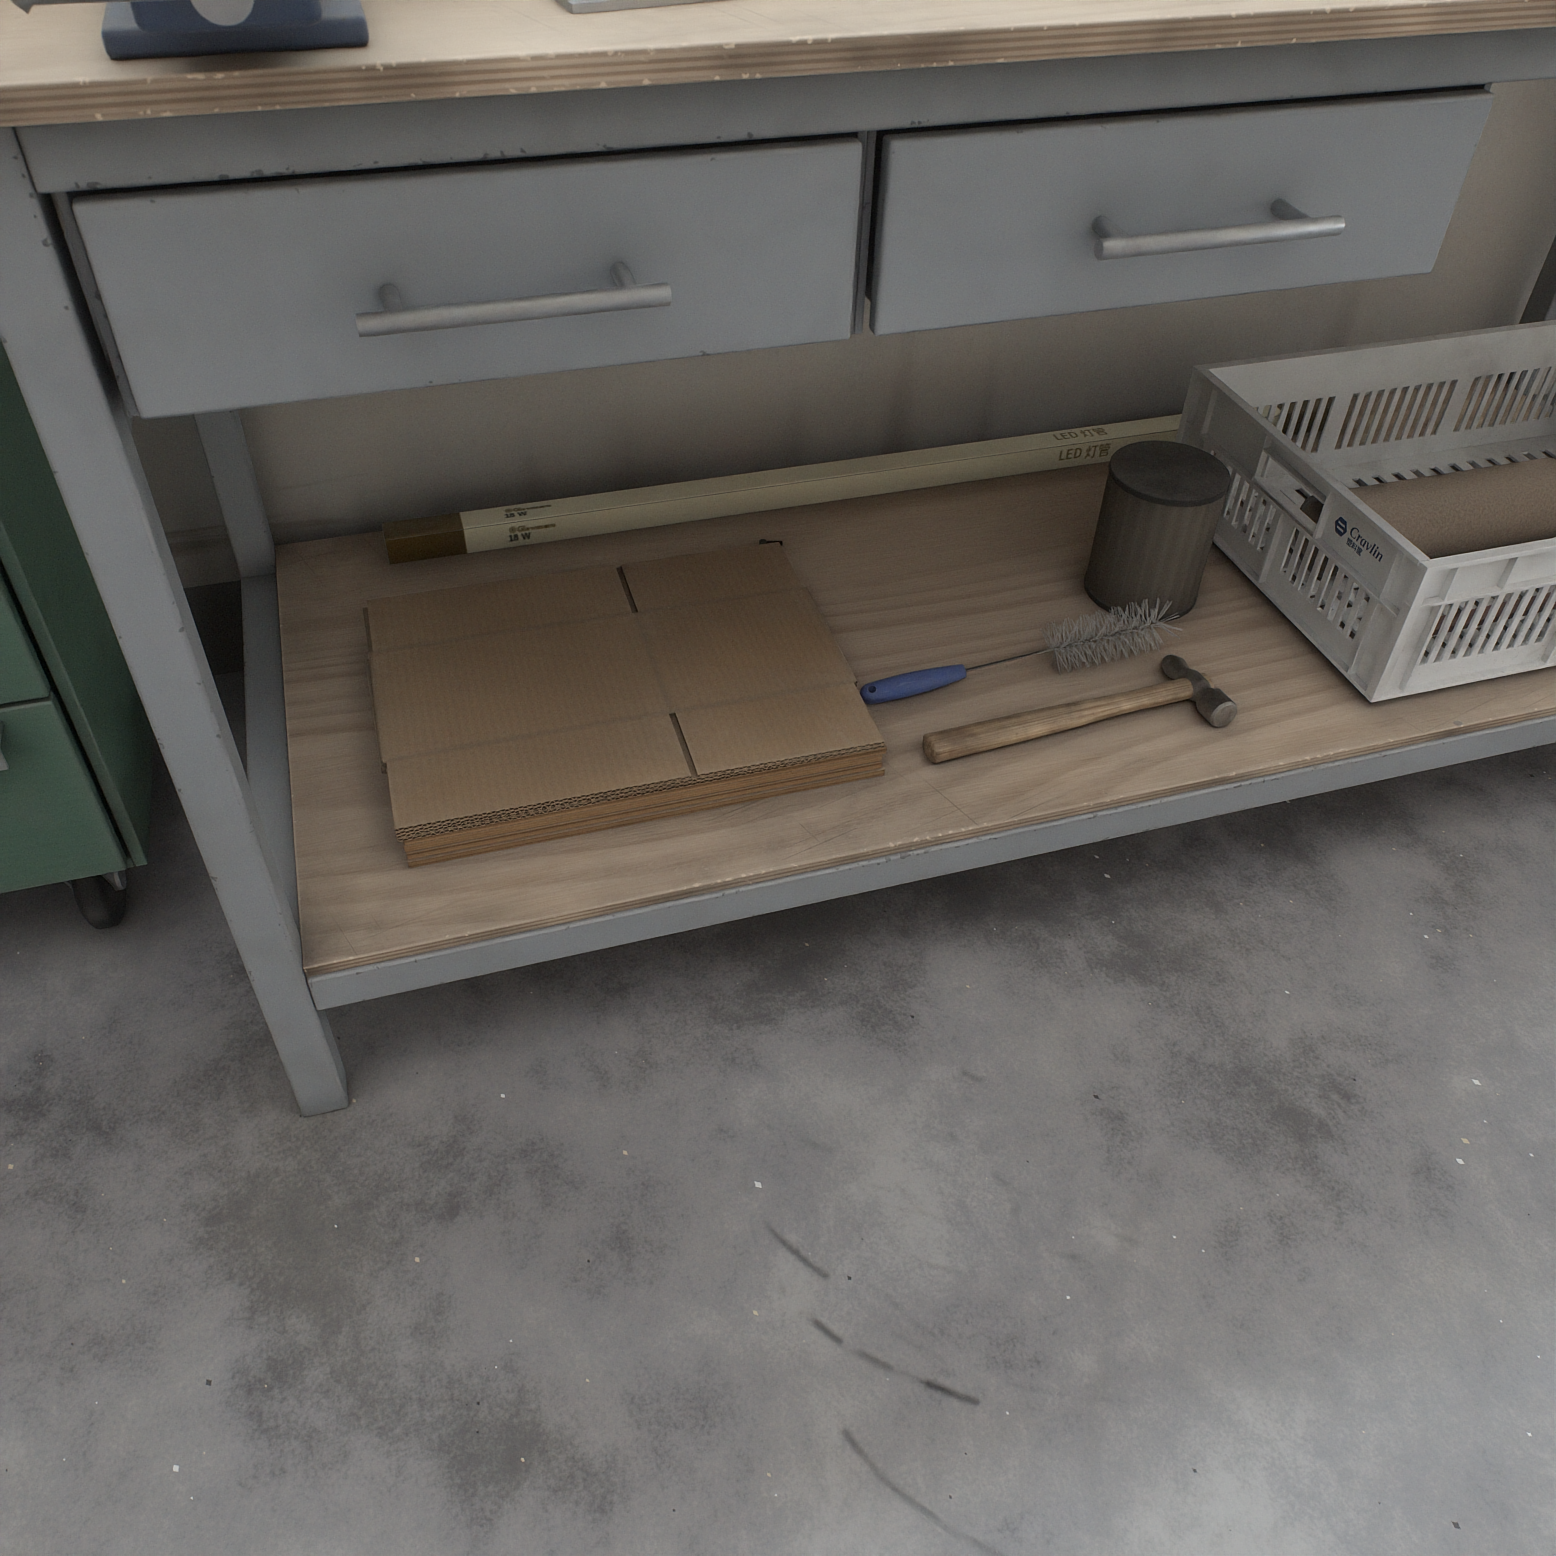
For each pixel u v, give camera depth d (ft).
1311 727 4.321
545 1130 3.884
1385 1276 3.620
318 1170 3.772
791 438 5.436
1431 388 5.340
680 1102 3.965
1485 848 4.829
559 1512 3.138
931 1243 3.657
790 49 2.247
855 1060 4.089
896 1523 3.139
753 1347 3.435
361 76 2.084
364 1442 3.241
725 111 2.377
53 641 3.483
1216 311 5.644
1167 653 4.590
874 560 4.962
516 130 2.295
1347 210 2.884
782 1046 4.120
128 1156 3.789
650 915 3.752
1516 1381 3.420
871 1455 3.249
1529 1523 3.174
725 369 5.145
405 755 3.872
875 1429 3.294
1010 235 2.686
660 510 5.050
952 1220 3.708
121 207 2.182
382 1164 3.790
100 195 2.188
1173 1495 3.200
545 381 4.960
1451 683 4.431
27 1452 3.206
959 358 5.422
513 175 2.329
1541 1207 3.783
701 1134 3.887
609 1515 3.136
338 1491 3.160
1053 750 4.207
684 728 3.988
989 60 2.358
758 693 4.118
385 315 2.290
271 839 3.893
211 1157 3.793
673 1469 3.214
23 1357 3.370
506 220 2.376
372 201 2.289
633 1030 4.150
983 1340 3.463
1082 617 4.732
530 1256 3.600
